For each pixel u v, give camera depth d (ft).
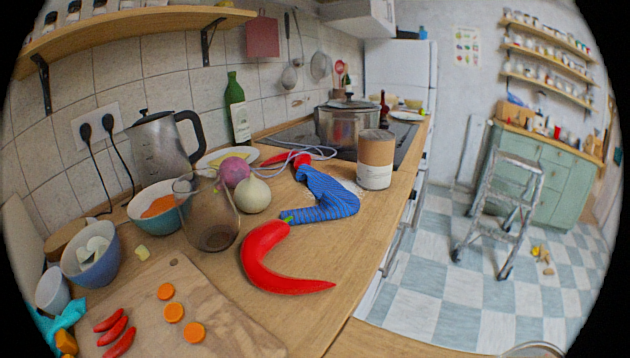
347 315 0.596
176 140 1.291
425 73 4.140
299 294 0.690
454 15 4.021
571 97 1.946
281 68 2.730
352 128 1.851
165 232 0.893
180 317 0.491
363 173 1.309
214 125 2.096
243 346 0.446
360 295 0.668
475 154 5.236
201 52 1.701
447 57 4.855
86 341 0.217
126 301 0.487
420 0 4.412
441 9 4.175
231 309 0.567
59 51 0.410
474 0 3.301
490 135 4.829
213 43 1.775
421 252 4.142
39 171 0.536
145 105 1.387
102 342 0.257
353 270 0.778
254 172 1.523
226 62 1.992
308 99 3.433
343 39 3.981
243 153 1.990
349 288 0.700
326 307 0.632
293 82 2.693
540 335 1.025
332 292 0.691
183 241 0.942
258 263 0.741
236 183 1.357
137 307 0.482
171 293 0.573
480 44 3.953
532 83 3.218
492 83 4.242
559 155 2.505
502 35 3.291
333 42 3.681
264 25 1.989
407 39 4.274
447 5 3.978
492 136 4.609
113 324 0.354
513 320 1.777
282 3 2.140
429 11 4.448
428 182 6.905
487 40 3.731
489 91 4.415
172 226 0.907
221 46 1.868
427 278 3.463
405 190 1.297
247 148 2.109
